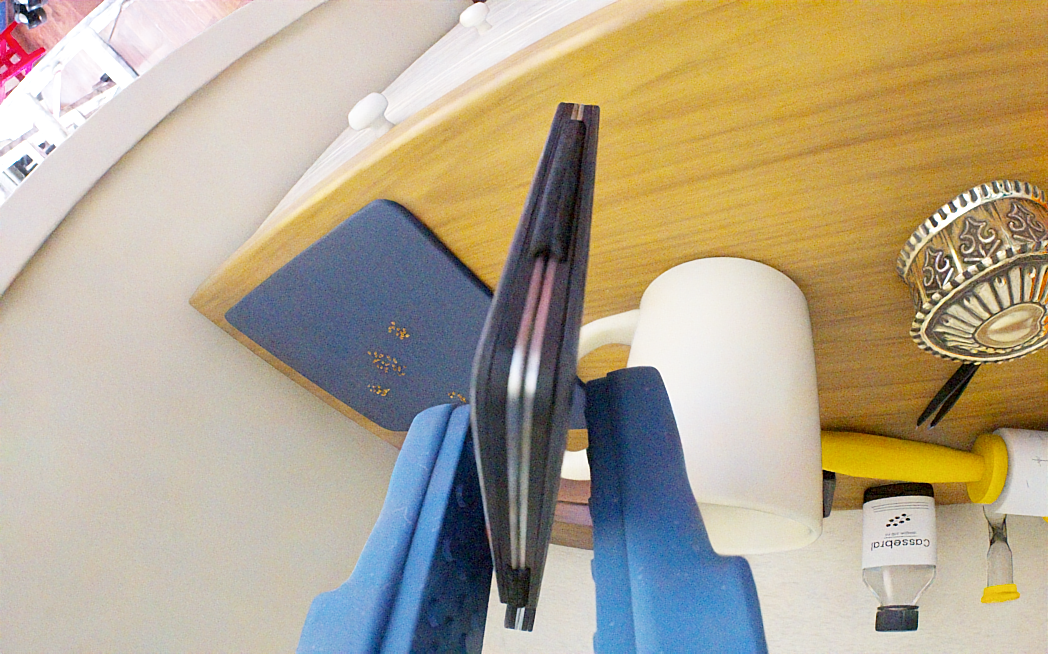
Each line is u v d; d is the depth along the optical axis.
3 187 0.719
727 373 0.134
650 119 0.131
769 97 0.112
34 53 1.096
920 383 0.187
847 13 0.084
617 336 0.189
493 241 0.198
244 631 0.372
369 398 0.413
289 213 0.227
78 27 0.734
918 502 0.260
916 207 0.119
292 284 0.273
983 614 0.225
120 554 0.295
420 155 0.168
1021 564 0.224
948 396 0.176
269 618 0.398
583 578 0.472
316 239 0.233
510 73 0.132
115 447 0.313
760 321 0.144
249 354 0.438
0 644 0.177
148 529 0.322
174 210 0.381
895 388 0.197
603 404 0.060
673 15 0.102
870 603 0.295
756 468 0.115
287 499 0.447
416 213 0.196
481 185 0.173
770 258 0.160
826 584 0.329
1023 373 0.153
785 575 0.357
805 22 0.091
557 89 0.131
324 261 0.240
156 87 0.349
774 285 0.154
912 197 0.117
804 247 0.151
